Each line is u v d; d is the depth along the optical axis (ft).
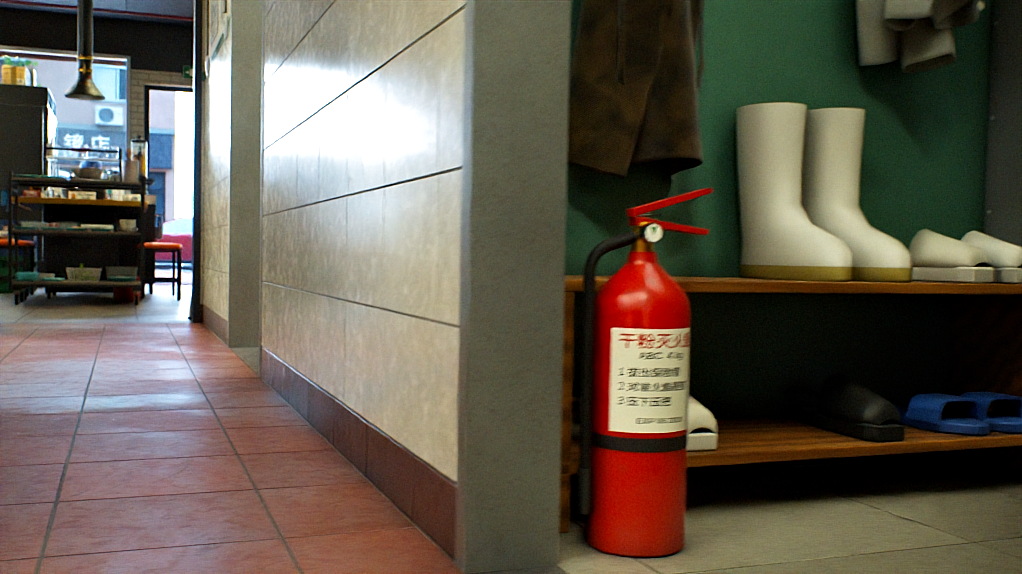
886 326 6.534
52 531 4.557
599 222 5.771
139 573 3.988
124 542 4.407
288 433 7.137
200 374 10.445
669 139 5.412
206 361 11.681
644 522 4.304
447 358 4.316
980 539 4.722
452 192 4.259
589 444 4.395
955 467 6.395
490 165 4.024
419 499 4.717
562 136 4.130
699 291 4.891
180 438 6.866
